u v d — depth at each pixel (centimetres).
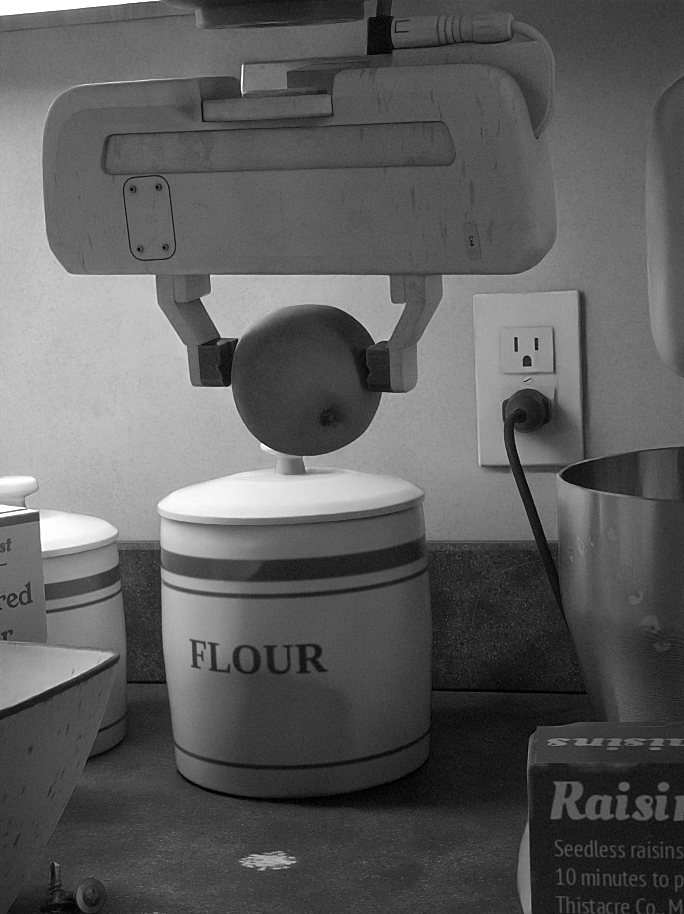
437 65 52.8
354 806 78.9
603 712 59.2
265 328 58.1
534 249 53.1
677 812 40.1
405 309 55.9
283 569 78.5
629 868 40.4
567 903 40.8
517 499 99.8
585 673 60.1
